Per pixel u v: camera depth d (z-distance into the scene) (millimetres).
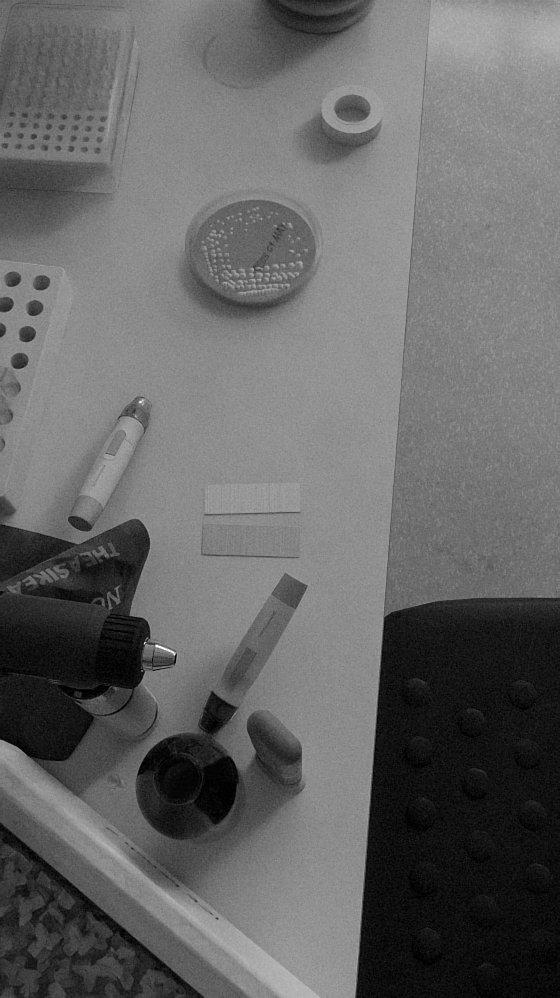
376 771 749
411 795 740
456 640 782
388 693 769
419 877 717
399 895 715
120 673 345
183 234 644
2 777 414
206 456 583
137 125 679
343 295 623
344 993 474
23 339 596
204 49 704
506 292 1672
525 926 708
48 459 584
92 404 598
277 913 488
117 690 413
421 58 696
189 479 577
